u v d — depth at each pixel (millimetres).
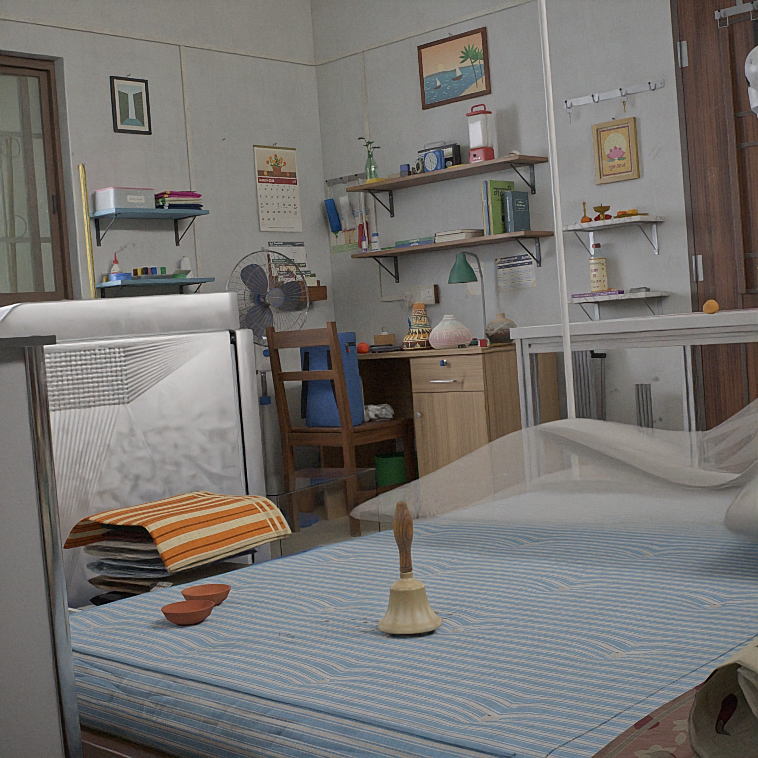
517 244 5135
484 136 5037
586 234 4888
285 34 5748
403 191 5563
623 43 4688
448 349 4721
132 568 2260
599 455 2509
